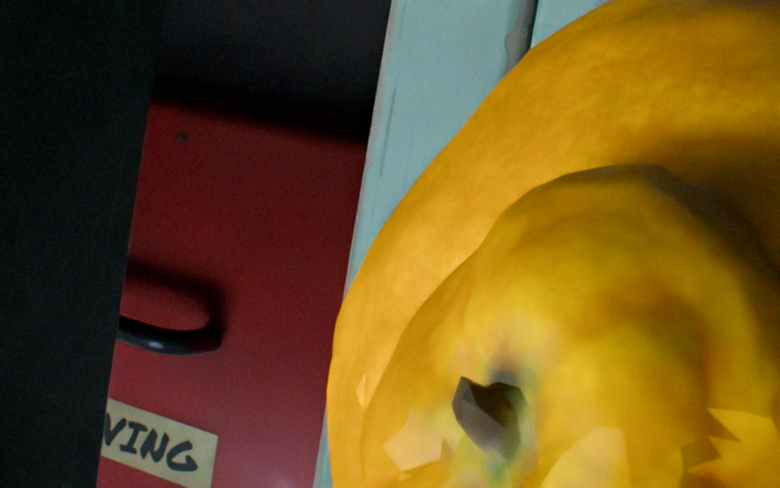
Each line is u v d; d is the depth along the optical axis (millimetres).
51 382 304
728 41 98
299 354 760
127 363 807
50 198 294
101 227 309
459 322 85
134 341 762
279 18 918
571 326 78
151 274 799
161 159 796
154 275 799
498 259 84
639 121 96
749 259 80
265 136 767
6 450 296
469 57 170
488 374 82
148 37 310
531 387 79
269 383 768
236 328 776
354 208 745
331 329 751
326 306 752
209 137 782
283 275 763
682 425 75
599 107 98
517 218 86
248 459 774
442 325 86
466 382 79
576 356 78
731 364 77
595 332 78
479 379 83
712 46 98
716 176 88
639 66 99
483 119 109
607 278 79
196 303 787
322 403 754
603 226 81
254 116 777
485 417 79
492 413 79
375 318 107
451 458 83
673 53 99
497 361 81
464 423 79
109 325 316
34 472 304
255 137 770
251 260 772
